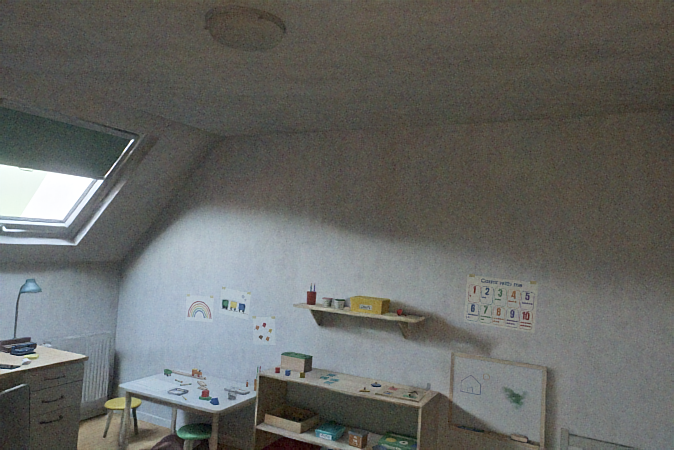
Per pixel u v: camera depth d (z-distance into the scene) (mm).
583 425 2905
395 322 3446
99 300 4499
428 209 3383
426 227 3382
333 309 3443
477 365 3173
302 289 3794
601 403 2870
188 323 4282
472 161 3267
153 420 4383
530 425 3018
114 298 4635
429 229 3372
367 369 3521
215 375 4122
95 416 4488
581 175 2976
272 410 3558
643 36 1891
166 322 4395
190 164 4223
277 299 3890
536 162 3091
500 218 3169
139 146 3821
